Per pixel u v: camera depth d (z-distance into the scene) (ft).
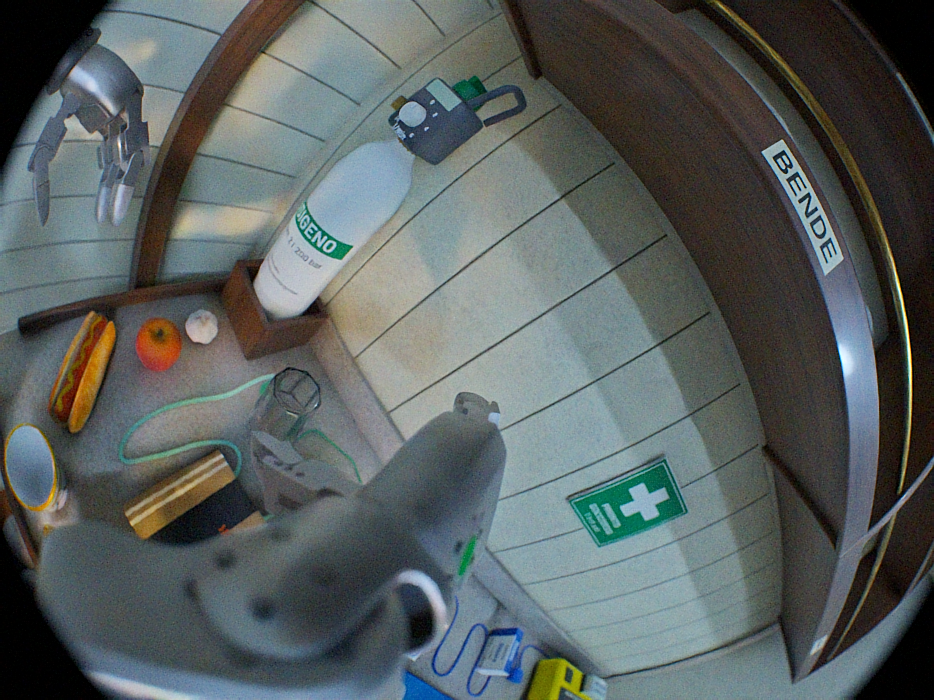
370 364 1.651
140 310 0.844
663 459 1.212
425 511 0.284
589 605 1.562
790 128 0.644
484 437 0.409
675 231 1.003
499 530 1.625
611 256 1.143
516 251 1.267
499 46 1.032
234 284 1.216
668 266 1.072
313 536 0.185
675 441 1.201
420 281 1.442
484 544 0.447
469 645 1.316
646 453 1.258
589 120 0.992
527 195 1.195
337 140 1.425
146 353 0.727
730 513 1.149
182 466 0.797
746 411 1.055
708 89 0.309
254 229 1.695
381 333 1.581
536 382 1.364
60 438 0.324
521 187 1.195
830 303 0.312
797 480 0.706
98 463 0.461
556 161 1.120
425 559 0.225
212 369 1.112
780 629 0.898
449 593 0.224
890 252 0.211
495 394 1.442
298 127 1.236
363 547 0.196
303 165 1.524
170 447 0.785
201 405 0.993
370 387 1.658
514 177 1.193
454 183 1.282
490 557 1.636
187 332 1.017
